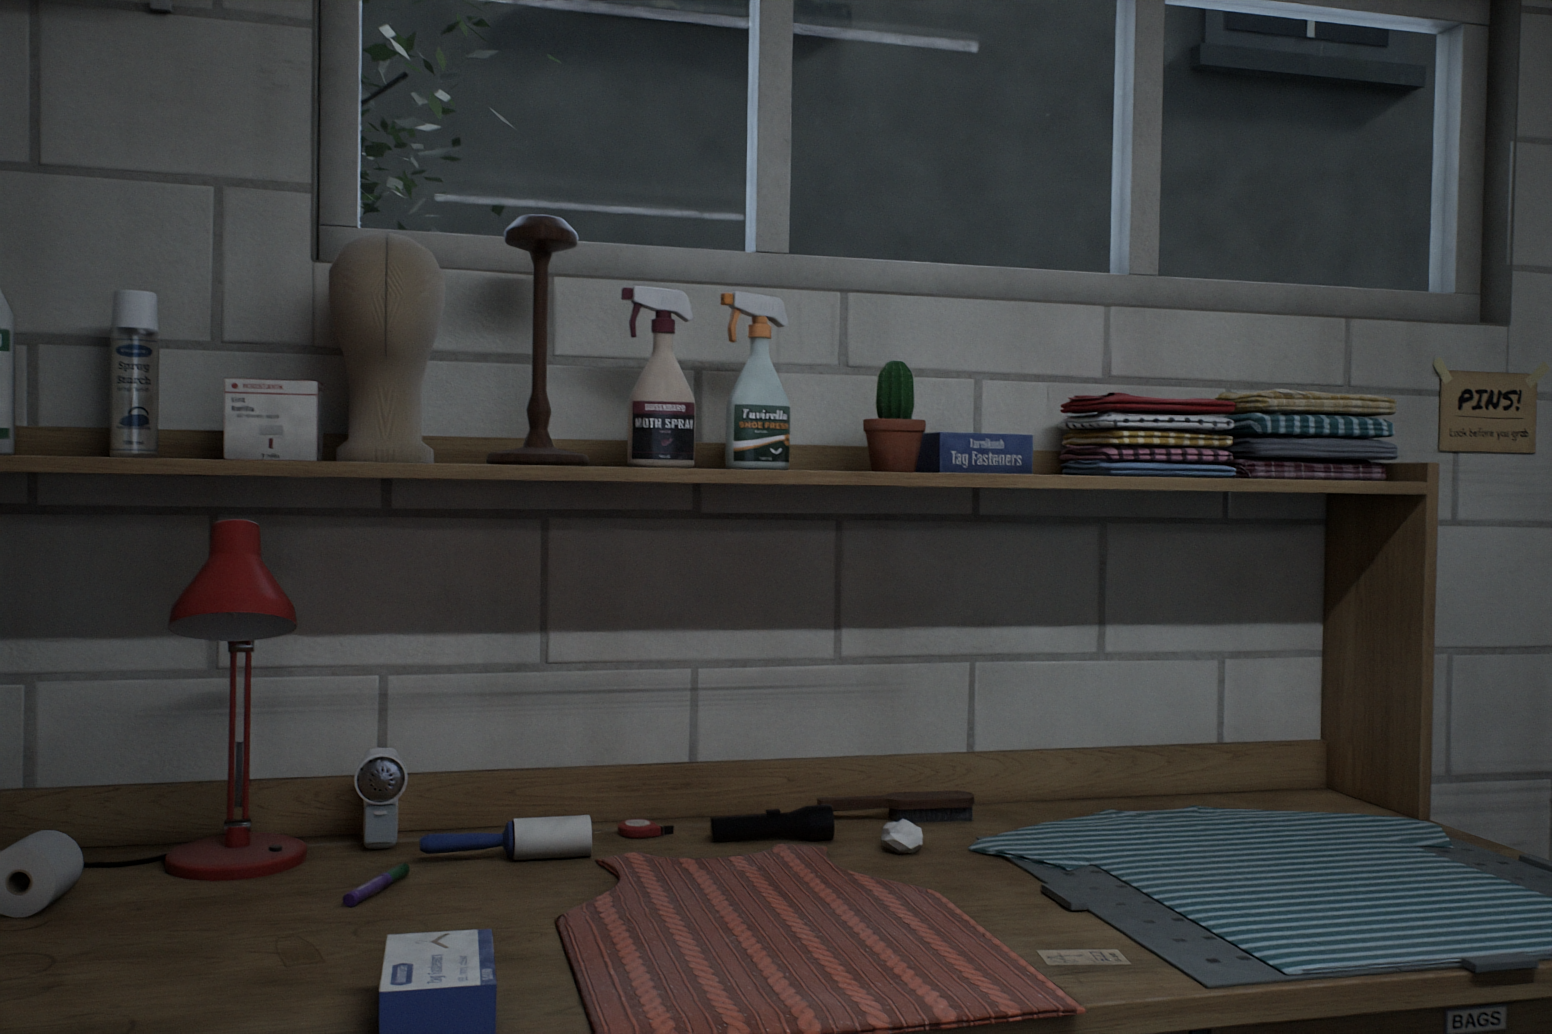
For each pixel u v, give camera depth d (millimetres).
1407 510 2192
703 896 1674
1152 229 2362
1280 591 2369
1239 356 2337
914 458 2011
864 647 2177
